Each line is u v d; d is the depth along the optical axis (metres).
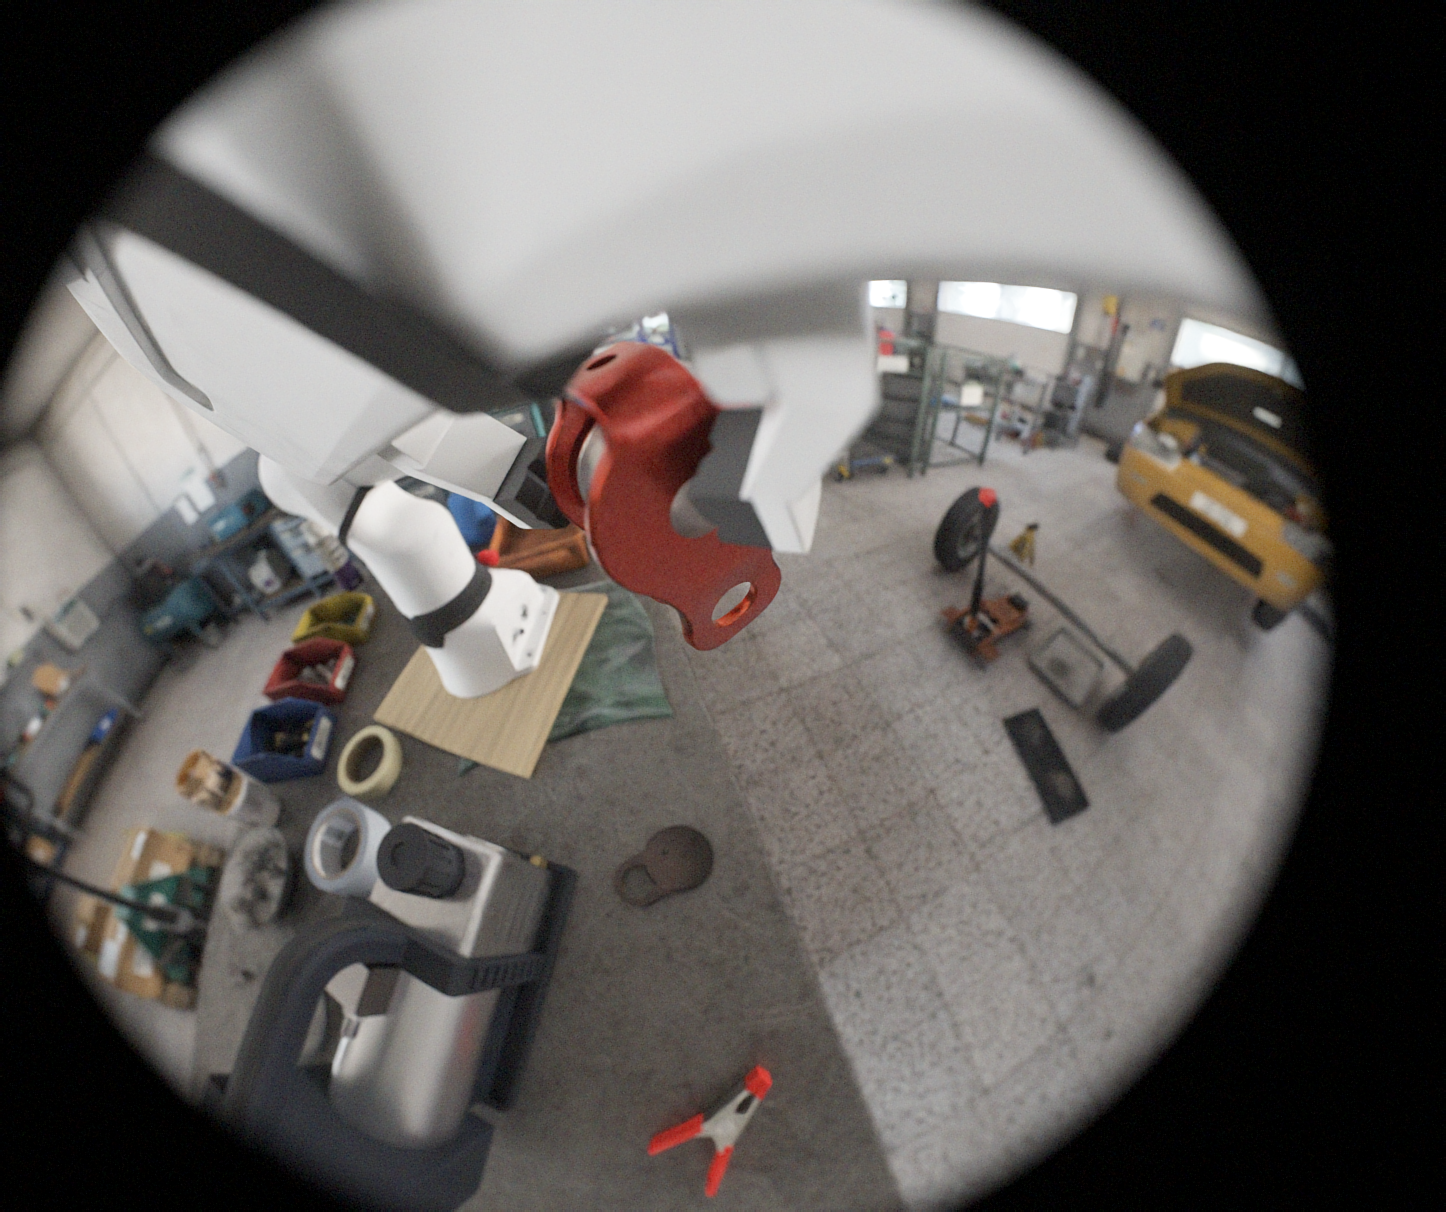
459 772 0.375
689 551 0.073
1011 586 1.446
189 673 2.079
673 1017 0.179
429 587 0.347
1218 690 0.563
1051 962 0.384
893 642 1.377
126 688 1.684
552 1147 0.093
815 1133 0.086
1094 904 0.426
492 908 0.177
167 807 0.993
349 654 0.527
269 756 0.324
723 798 0.324
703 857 0.273
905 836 0.829
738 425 0.051
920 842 0.800
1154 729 0.666
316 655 0.520
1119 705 0.653
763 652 1.474
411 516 0.326
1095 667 0.971
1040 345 3.402
